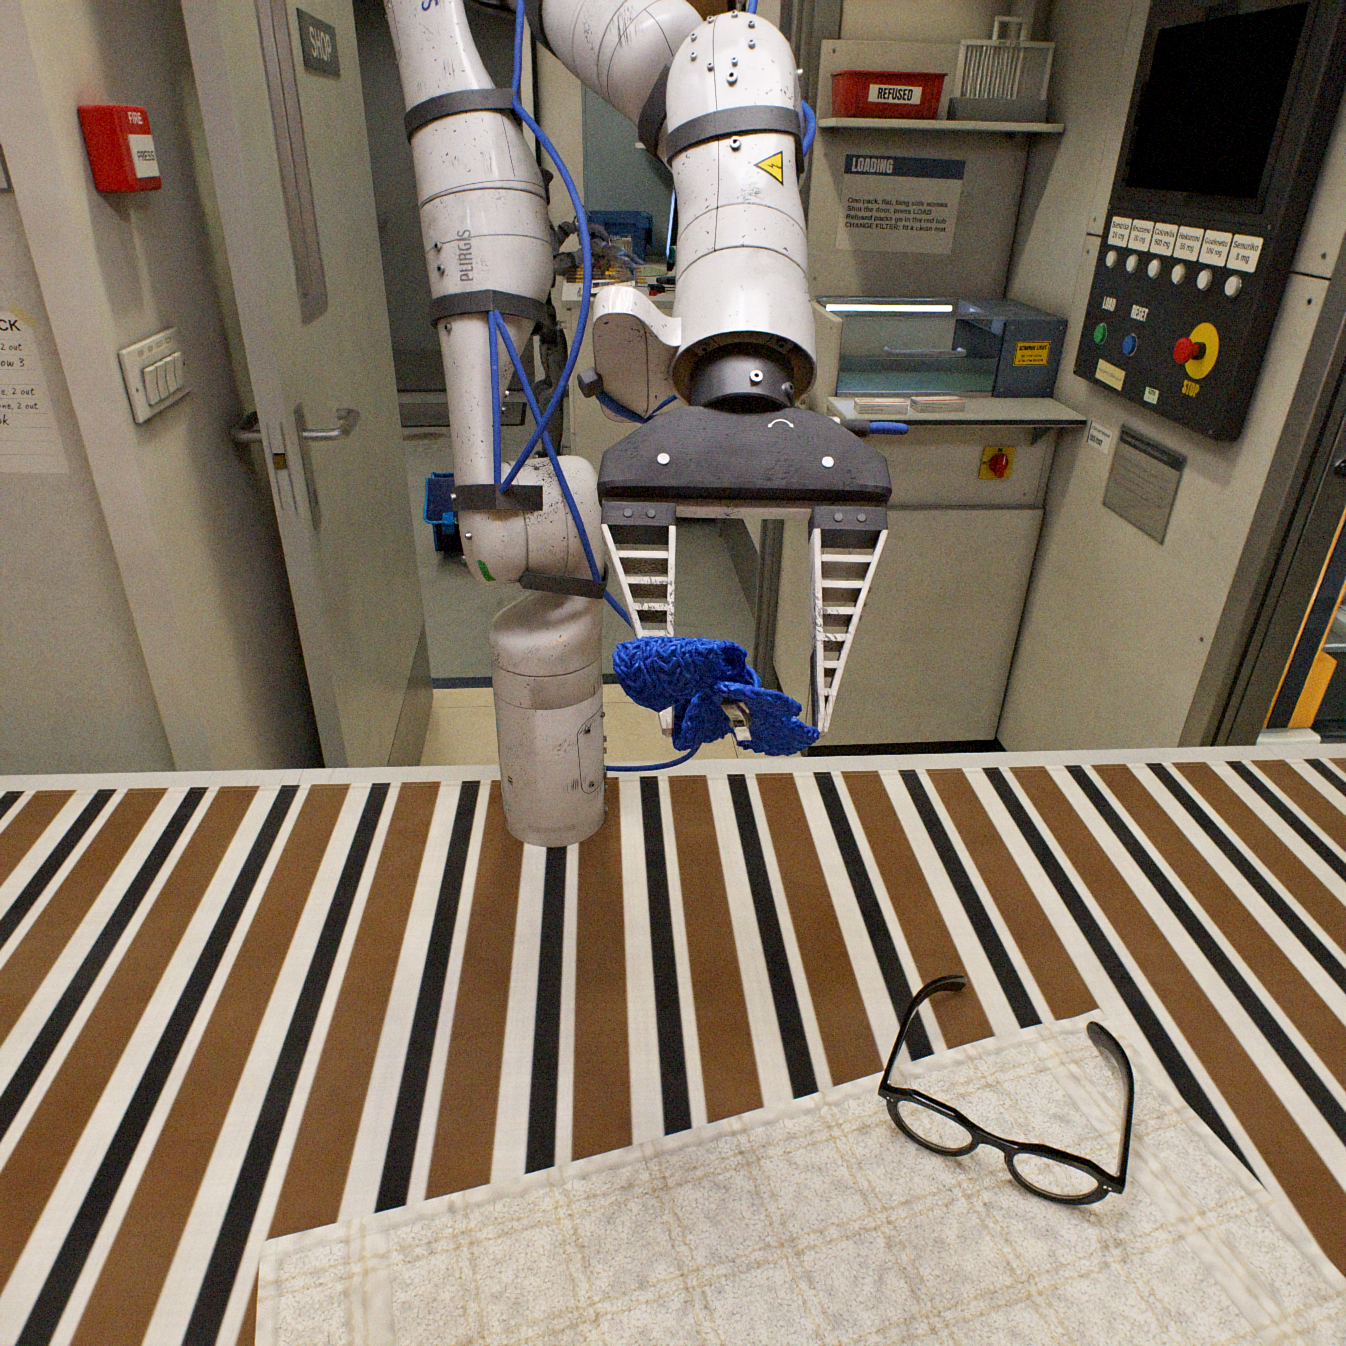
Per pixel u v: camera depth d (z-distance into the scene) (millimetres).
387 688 2041
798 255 477
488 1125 596
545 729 772
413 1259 519
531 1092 617
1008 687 2349
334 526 1622
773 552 2619
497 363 652
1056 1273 517
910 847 840
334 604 1601
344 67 1828
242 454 1521
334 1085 619
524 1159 576
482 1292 505
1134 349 1684
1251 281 1385
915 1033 663
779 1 2515
